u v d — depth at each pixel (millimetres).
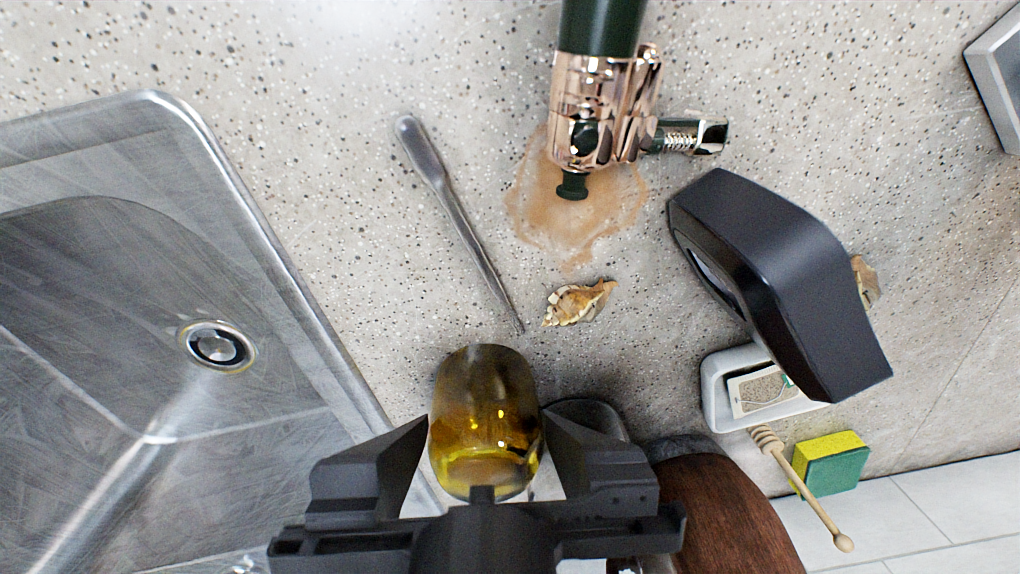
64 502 451
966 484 424
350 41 173
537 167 212
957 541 386
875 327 307
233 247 219
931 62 200
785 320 163
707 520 291
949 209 252
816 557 397
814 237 146
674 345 298
